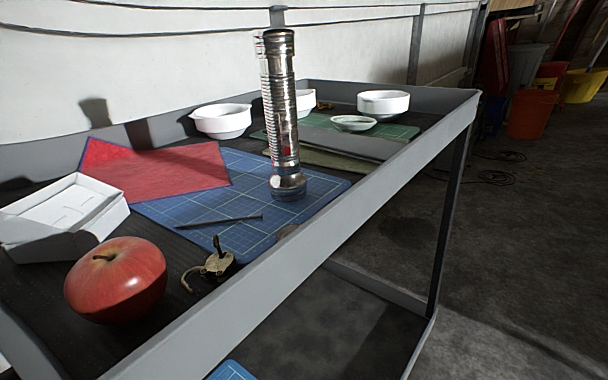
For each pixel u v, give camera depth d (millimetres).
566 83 3737
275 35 324
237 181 480
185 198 440
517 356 1103
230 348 237
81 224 352
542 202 1940
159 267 253
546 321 1221
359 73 1453
